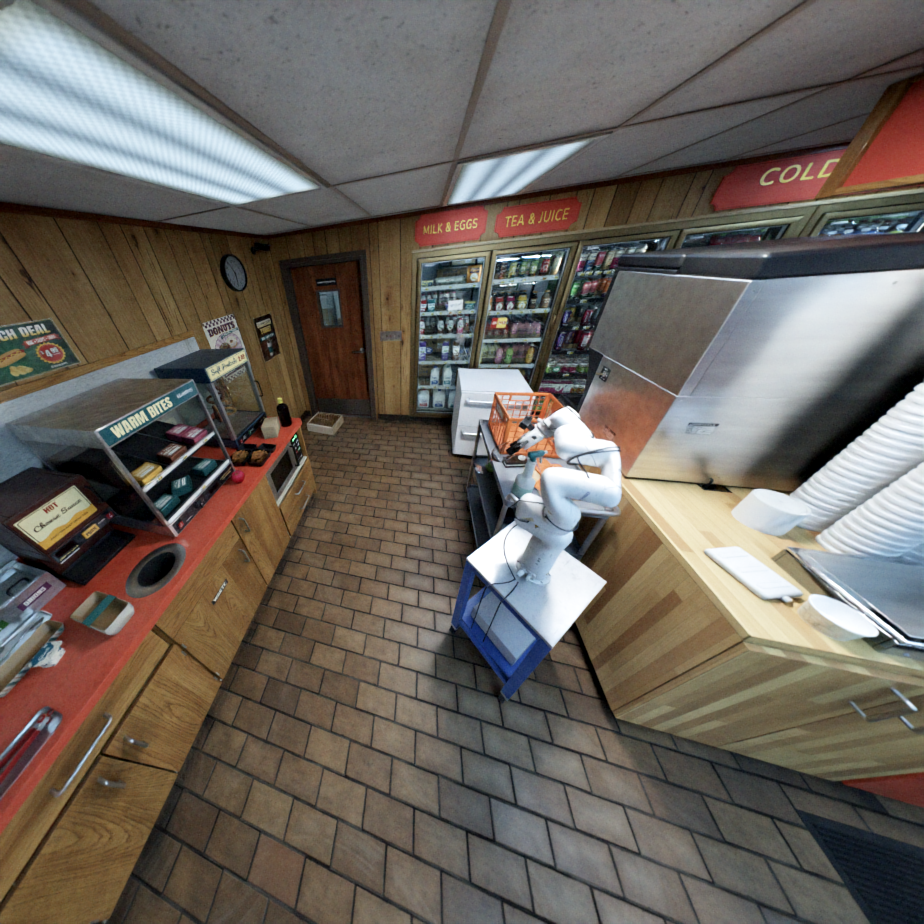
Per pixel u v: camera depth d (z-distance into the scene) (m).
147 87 0.510
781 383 0.836
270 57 0.482
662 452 1.047
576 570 1.028
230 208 1.497
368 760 1.138
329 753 1.165
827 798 0.963
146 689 0.937
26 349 1.100
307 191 1.296
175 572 1.071
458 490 2.378
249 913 0.890
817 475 0.860
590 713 1.190
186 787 1.124
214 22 0.405
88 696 0.769
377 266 2.586
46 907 0.695
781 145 1.497
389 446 3.040
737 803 0.972
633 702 1.024
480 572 1.058
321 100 0.623
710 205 1.855
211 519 1.292
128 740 0.862
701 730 0.980
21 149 0.665
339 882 0.919
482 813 1.005
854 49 0.666
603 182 1.911
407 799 1.047
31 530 0.899
